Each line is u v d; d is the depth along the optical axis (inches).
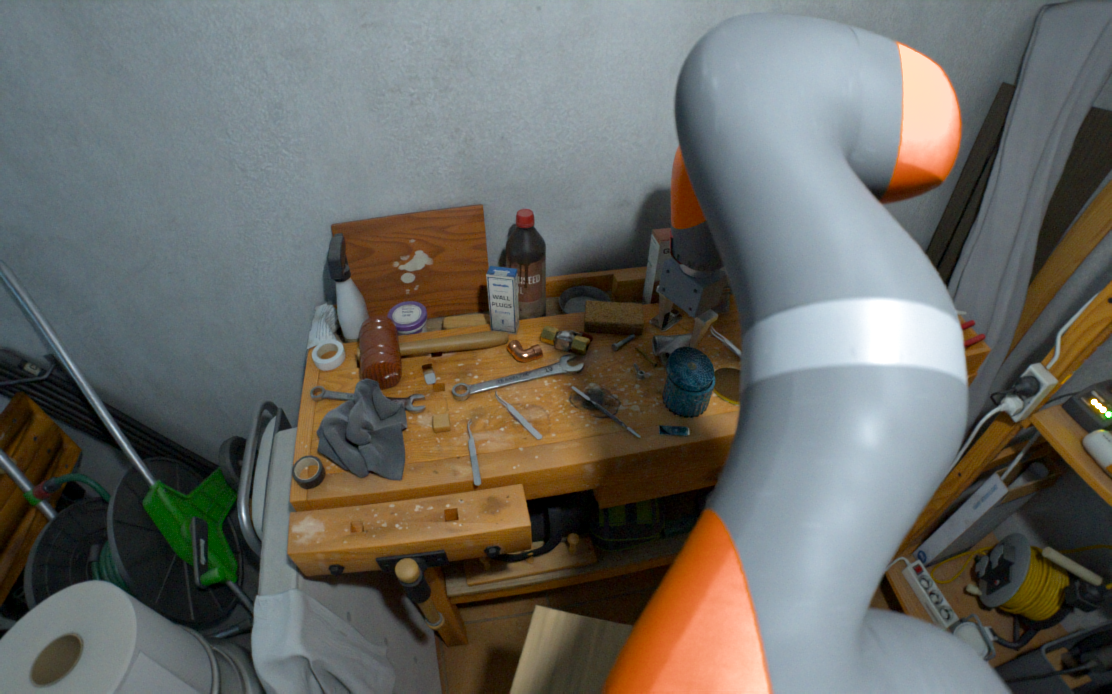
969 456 39.55
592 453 33.03
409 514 29.66
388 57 31.71
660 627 9.19
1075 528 44.78
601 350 39.47
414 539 28.54
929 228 52.62
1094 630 37.18
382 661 37.55
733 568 8.77
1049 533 47.60
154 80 28.04
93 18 24.72
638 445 33.49
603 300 45.65
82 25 24.80
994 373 46.17
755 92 11.48
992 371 46.18
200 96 29.75
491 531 29.16
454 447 33.14
